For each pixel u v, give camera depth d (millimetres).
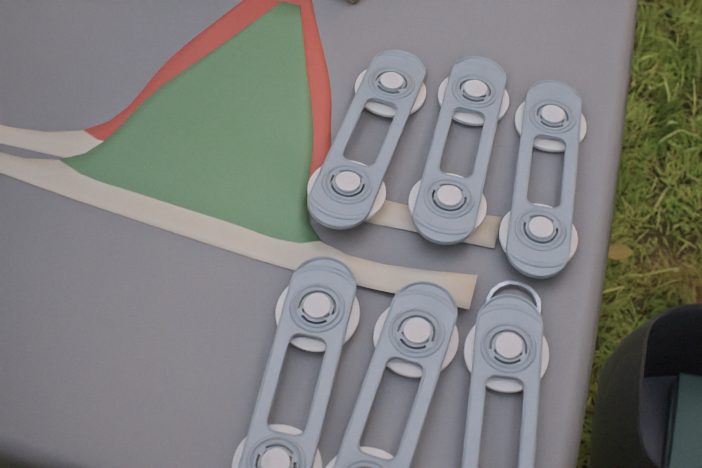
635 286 1399
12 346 519
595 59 636
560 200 560
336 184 554
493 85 610
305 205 569
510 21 655
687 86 1594
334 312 522
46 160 588
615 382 1149
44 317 529
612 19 657
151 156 590
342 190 553
